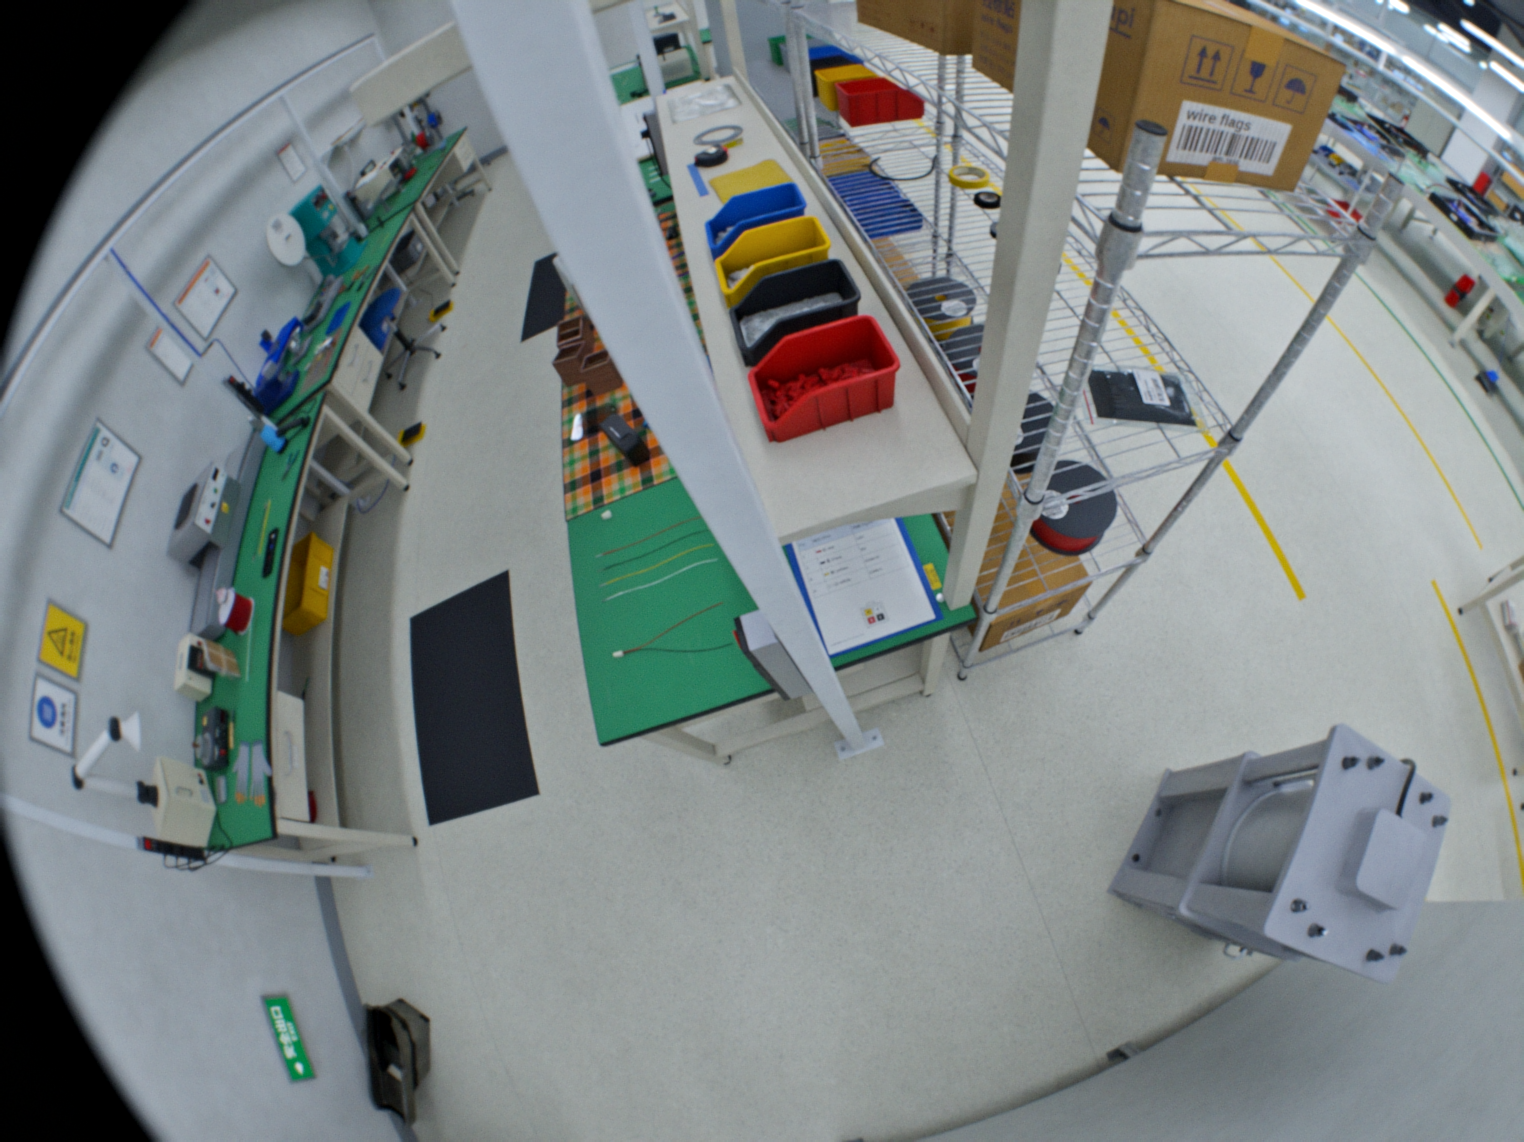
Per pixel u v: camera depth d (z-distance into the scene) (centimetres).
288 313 172.1
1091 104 25.0
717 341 73.5
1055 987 139.4
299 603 172.9
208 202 80.0
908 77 375.1
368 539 206.8
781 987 142.3
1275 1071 76.9
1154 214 277.1
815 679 83.8
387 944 137.4
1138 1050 121.2
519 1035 129.8
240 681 102.0
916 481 63.7
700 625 105.9
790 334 67.0
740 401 69.0
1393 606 179.1
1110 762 165.1
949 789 164.4
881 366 66.4
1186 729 167.4
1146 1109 89.4
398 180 224.3
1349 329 244.0
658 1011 137.8
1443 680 165.1
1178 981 136.2
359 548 205.2
